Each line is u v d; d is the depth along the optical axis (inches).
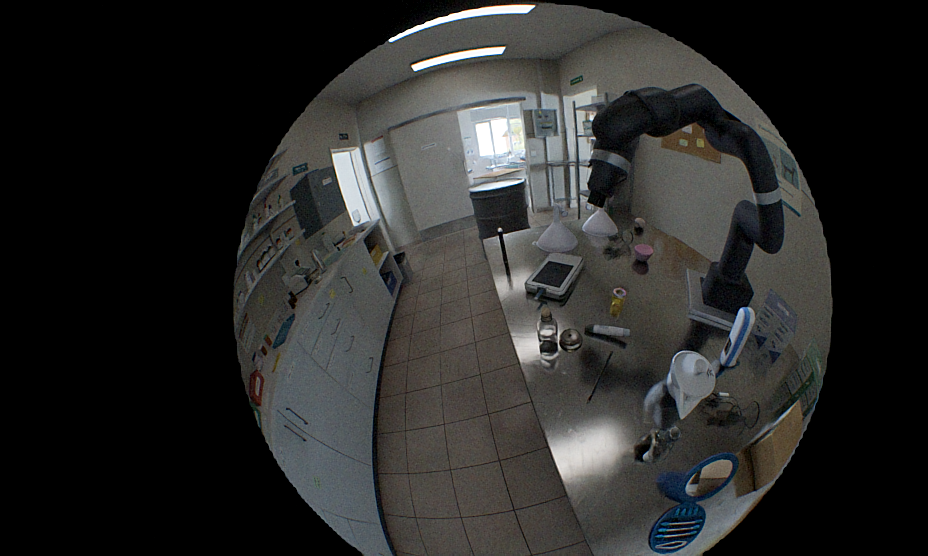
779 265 28.42
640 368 14.54
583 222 35.46
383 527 20.34
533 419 45.22
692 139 40.73
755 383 10.64
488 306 75.80
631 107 8.17
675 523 5.59
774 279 31.20
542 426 12.44
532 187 132.48
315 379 25.70
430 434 42.97
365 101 55.85
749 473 5.53
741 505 3.56
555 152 120.24
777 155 13.59
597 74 58.39
